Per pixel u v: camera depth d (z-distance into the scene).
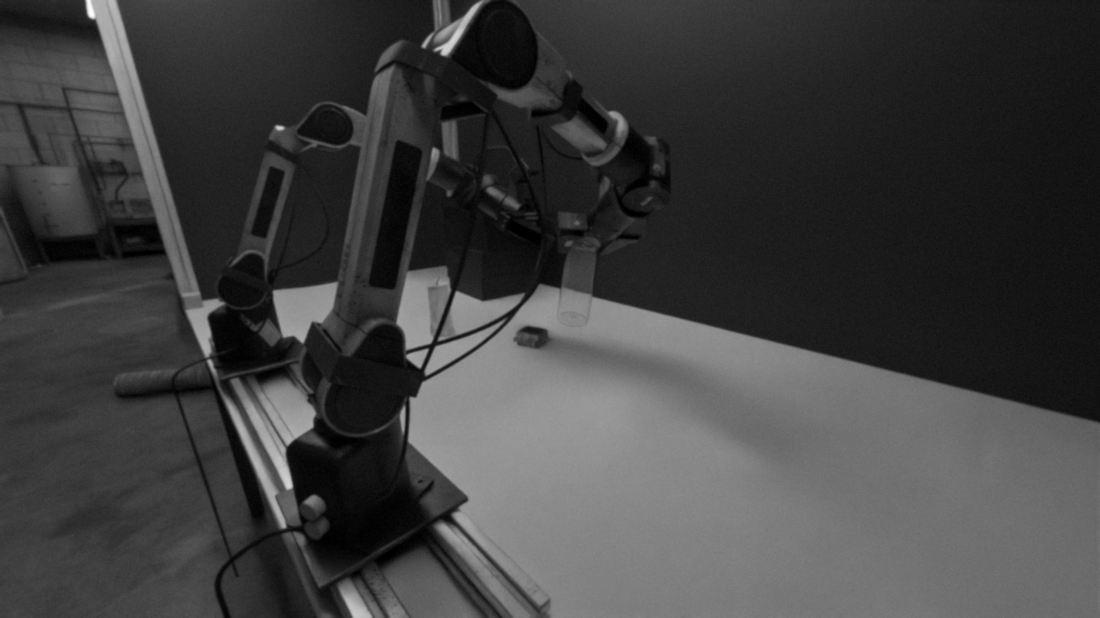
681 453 0.495
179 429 1.758
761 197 0.812
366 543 0.319
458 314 1.018
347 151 1.275
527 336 0.809
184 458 1.574
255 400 0.557
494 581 0.300
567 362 0.747
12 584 1.076
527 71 0.314
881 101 0.655
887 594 0.325
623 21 0.934
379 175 0.285
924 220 0.651
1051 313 0.579
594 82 1.025
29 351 2.544
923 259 0.662
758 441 0.520
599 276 1.156
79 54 5.367
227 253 1.124
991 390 0.640
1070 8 0.512
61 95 5.340
